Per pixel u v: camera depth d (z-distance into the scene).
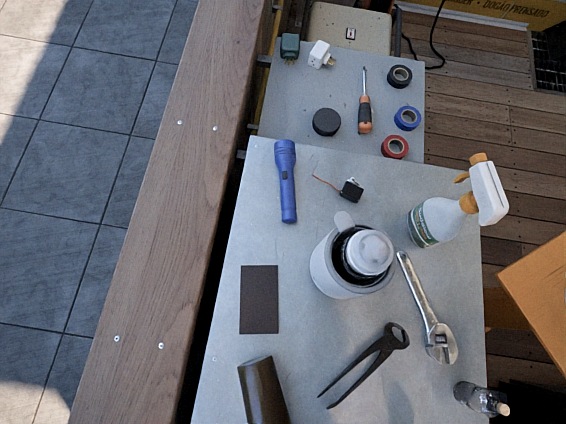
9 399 1.342
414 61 0.884
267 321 0.572
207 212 0.613
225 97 0.695
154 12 2.028
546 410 1.222
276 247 0.620
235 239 0.620
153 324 0.546
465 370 0.572
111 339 0.535
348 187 0.646
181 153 0.648
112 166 1.692
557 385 1.490
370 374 0.552
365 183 0.674
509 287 0.779
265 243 0.621
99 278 1.515
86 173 1.671
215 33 0.747
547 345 0.742
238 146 0.863
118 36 1.953
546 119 1.955
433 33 2.114
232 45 0.739
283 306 0.587
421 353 0.577
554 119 1.959
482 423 0.548
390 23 1.413
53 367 1.389
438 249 0.639
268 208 0.644
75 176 1.662
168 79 1.880
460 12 2.151
